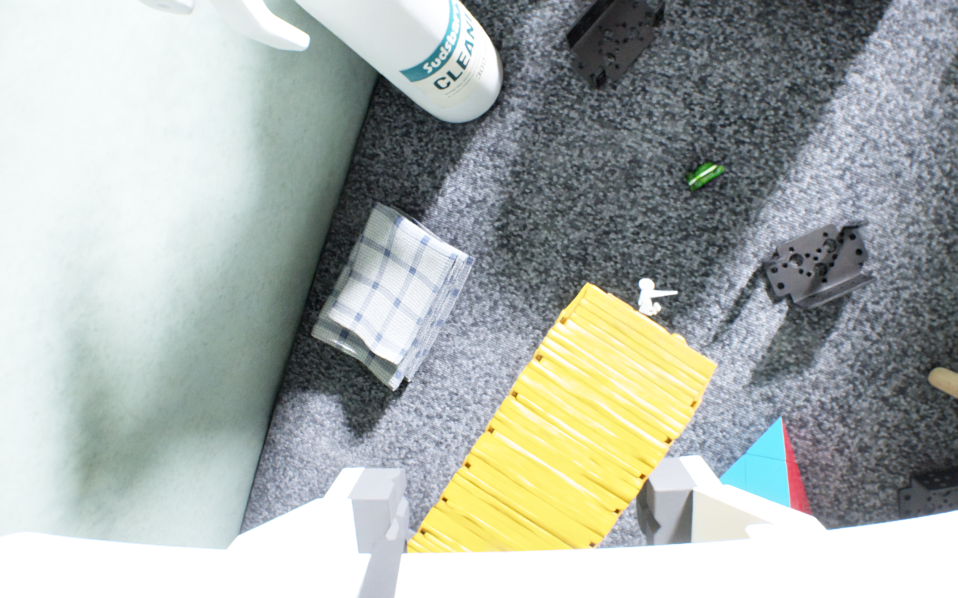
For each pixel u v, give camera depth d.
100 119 0.188
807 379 0.301
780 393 0.305
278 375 0.394
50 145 0.172
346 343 0.356
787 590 0.062
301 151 0.315
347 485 0.116
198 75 0.223
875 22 0.273
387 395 0.372
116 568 0.072
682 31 0.302
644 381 0.110
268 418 0.405
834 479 0.300
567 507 0.113
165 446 0.299
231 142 0.259
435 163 0.349
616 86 0.315
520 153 0.333
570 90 0.322
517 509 0.114
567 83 0.322
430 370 0.362
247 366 0.351
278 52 0.263
